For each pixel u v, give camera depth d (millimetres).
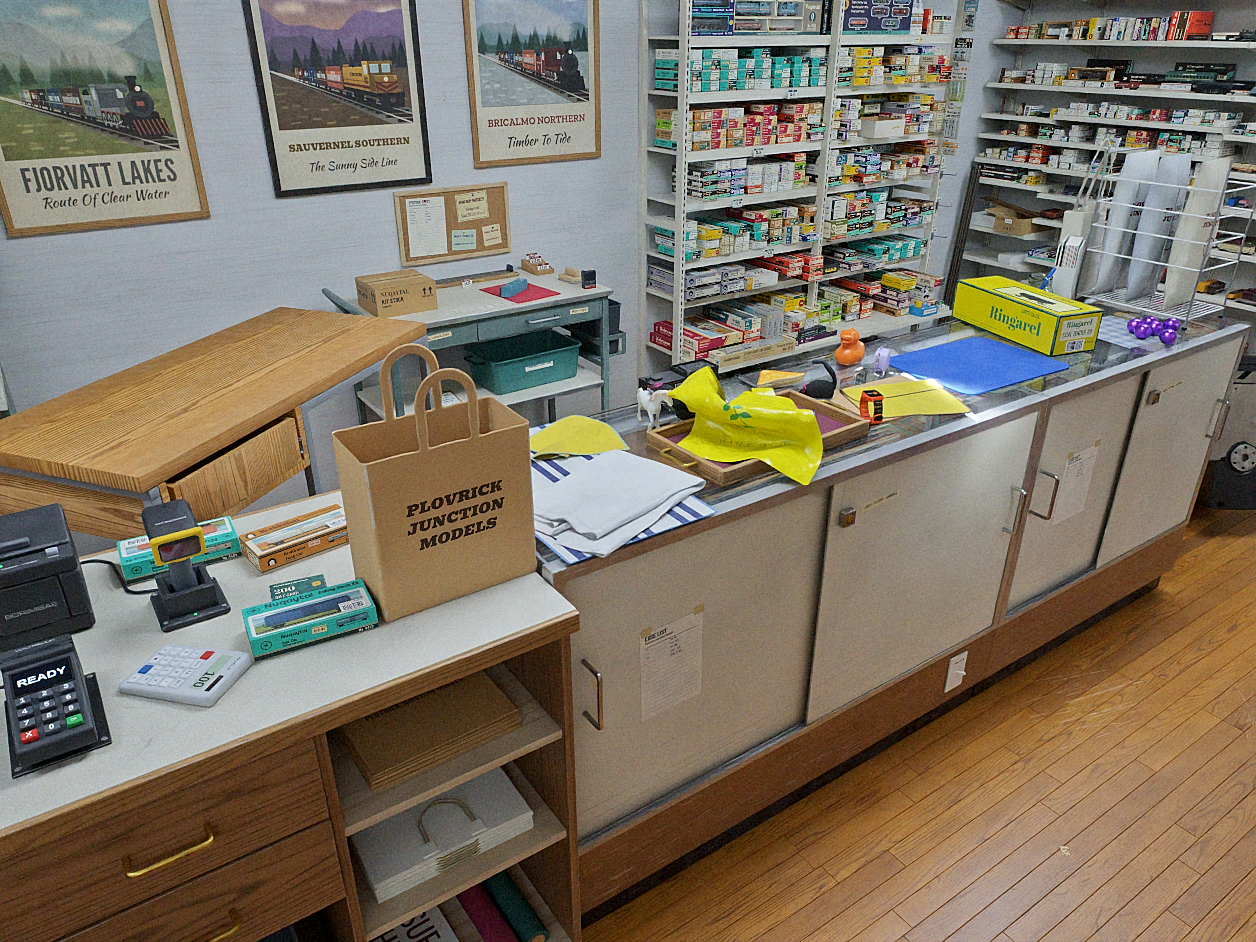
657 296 4126
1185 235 2571
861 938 1922
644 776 1848
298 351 2335
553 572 1471
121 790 1082
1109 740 2455
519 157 3487
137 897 1165
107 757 1129
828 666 2057
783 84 3748
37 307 2780
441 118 3267
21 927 1089
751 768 2029
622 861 1881
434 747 1463
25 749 1085
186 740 1156
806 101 3978
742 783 2031
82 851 1098
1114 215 2719
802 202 4173
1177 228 2601
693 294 3847
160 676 1246
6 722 1181
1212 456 3354
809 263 4093
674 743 1864
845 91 3948
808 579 1917
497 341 3538
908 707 2348
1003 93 4961
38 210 2685
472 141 3358
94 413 1963
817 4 3730
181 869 1187
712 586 1745
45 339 2823
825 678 2069
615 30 3523
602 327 3423
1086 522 2588
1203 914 1975
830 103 3885
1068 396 2213
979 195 5172
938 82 4254
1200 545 3377
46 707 1126
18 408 2851
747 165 3835
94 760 1124
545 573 1488
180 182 2868
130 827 1122
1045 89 4549
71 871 1099
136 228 2851
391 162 3218
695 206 3712
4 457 1791
